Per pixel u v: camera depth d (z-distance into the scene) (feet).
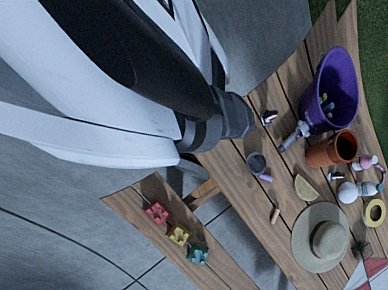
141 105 0.750
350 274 4.446
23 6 0.674
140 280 4.790
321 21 2.991
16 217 4.039
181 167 4.109
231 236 5.452
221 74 4.009
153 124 0.767
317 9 5.104
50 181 4.021
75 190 4.093
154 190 3.343
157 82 0.683
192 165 4.107
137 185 3.245
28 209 4.039
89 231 4.248
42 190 4.024
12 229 4.060
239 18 4.551
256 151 2.980
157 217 3.223
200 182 4.798
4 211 4.014
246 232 5.594
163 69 0.699
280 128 3.033
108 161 0.780
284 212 3.422
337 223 3.537
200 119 0.885
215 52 3.958
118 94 0.720
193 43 2.640
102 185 4.163
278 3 4.788
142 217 3.369
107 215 4.270
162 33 0.908
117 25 0.630
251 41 4.651
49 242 4.164
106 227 4.307
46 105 0.892
